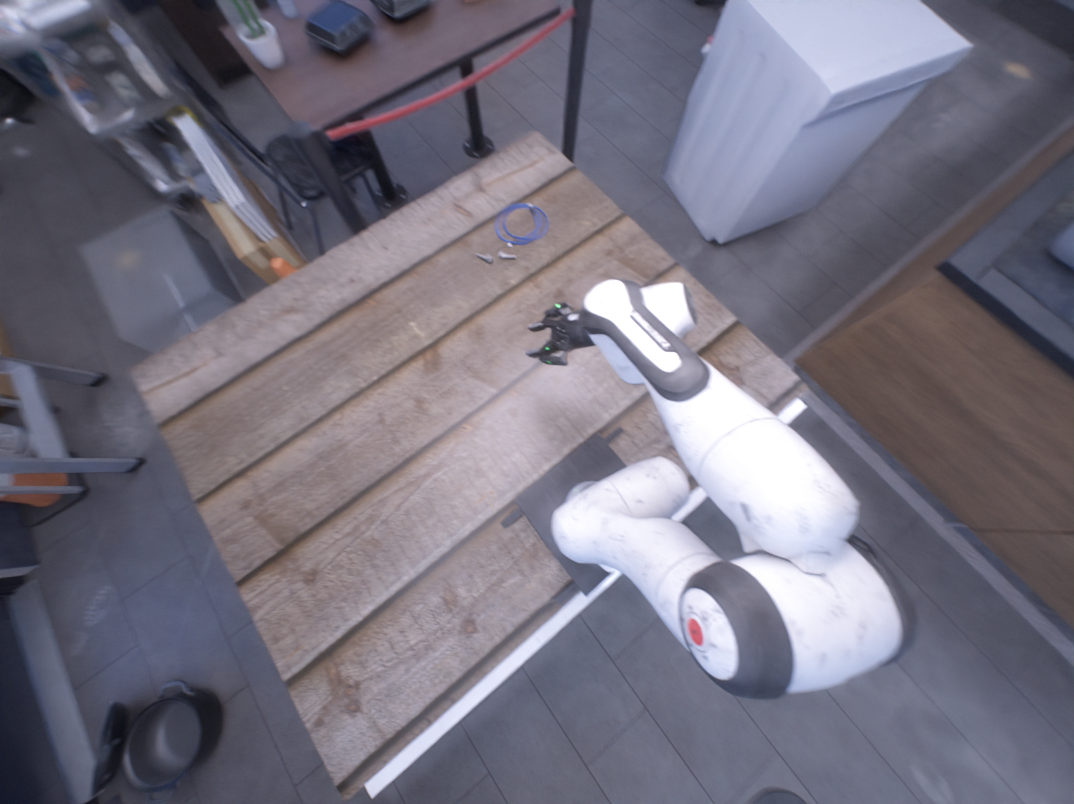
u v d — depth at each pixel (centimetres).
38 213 224.3
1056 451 118.3
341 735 87.0
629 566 53.7
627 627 158.1
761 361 114.4
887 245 214.8
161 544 168.6
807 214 221.5
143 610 160.7
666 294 61.0
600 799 141.1
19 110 249.0
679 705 149.8
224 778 143.4
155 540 169.1
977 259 110.2
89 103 176.0
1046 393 111.9
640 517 62.3
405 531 100.3
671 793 141.5
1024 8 277.5
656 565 49.2
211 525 100.9
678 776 143.1
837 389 171.2
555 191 134.2
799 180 180.0
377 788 84.3
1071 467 117.5
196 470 105.3
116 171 233.7
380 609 94.8
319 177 119.4
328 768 85.2
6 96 254.2
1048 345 103.2
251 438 108.0
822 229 218.3
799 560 33.7
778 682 29.1
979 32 269.5
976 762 143.8
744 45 152.3
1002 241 112.0
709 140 186.9
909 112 245.9
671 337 45.7
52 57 191.3
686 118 195.1
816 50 135.8
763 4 143.6
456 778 143.2
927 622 158.1
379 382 112.9
